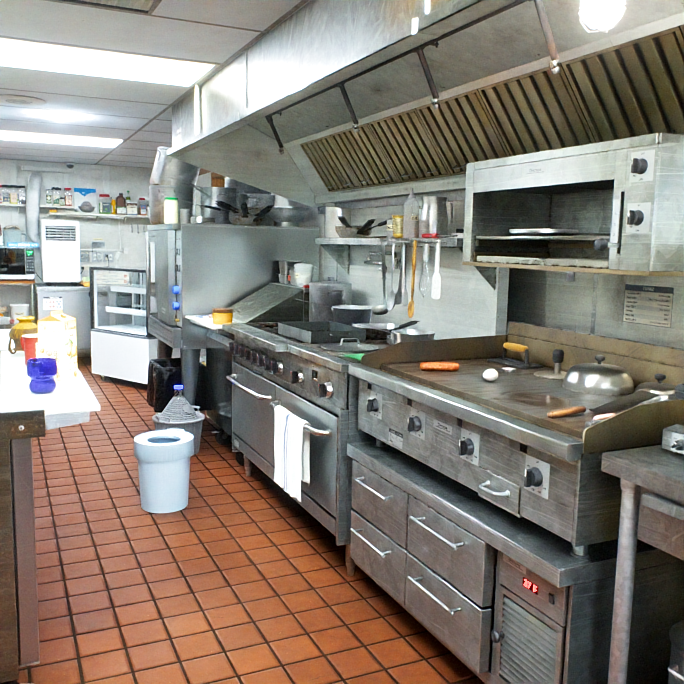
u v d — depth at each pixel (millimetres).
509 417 2000
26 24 2920
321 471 3092
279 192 5048
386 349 2886
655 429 1857
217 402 4740
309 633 2607
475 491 2354
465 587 2157
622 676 1744
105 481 4197
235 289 5019
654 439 1861
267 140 4965
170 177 5140
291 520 3662
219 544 3354
